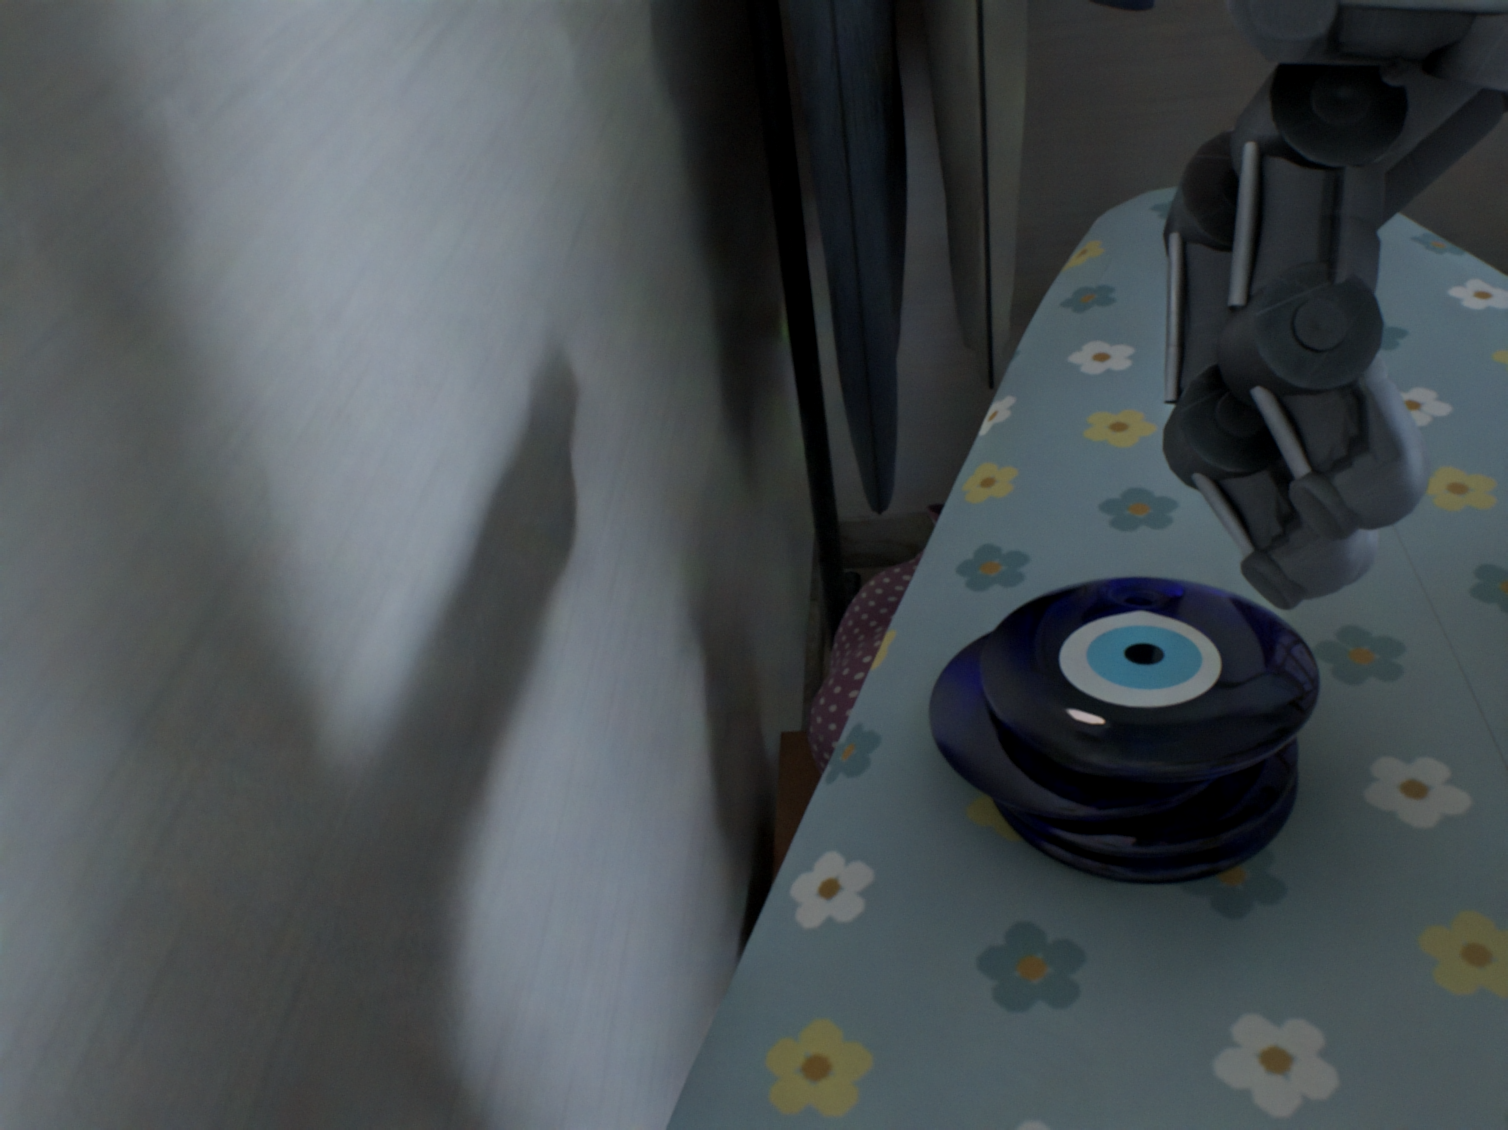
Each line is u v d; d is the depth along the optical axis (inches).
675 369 35.71
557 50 26.01
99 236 11.29
